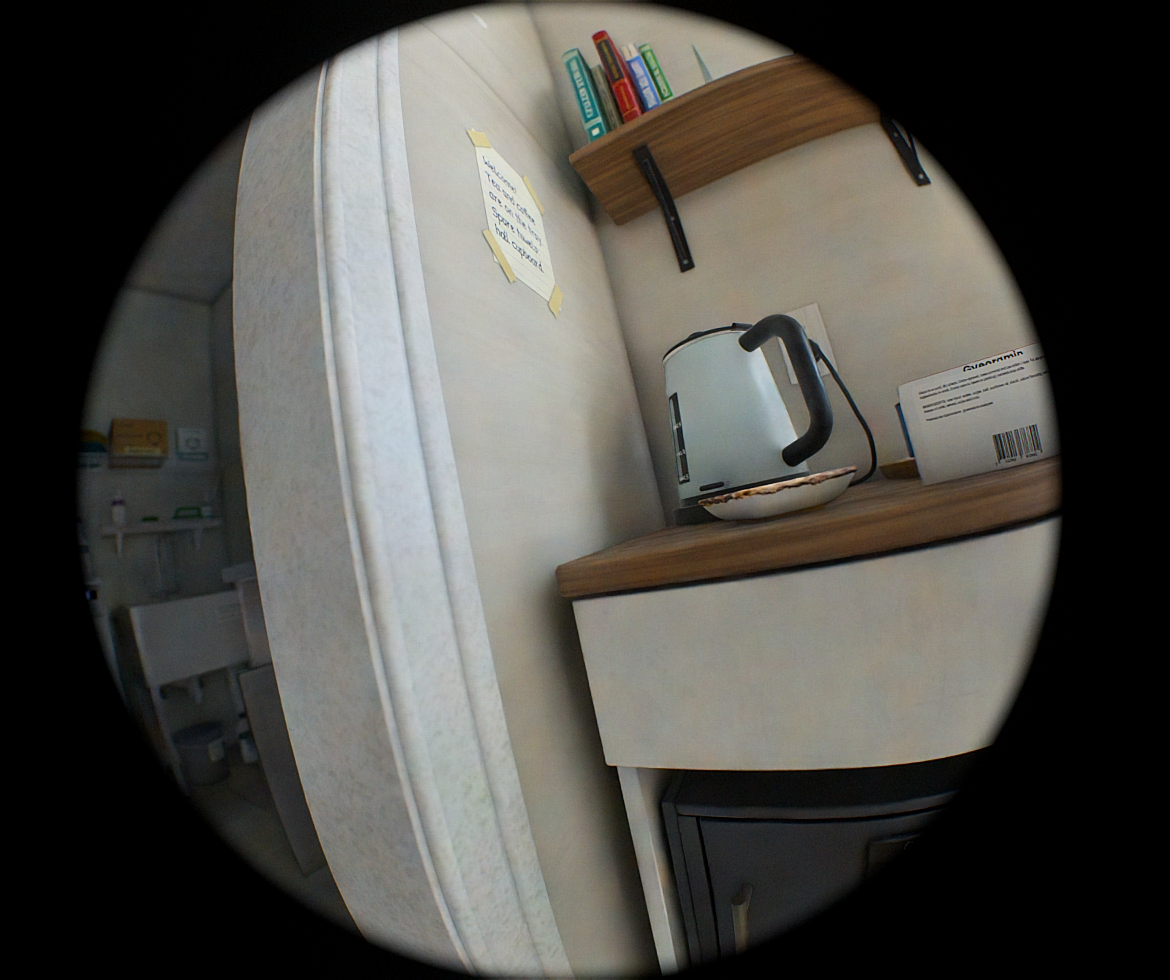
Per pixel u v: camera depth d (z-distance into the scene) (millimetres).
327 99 251
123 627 1571
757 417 462
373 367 250
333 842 246
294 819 1035
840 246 608
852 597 237
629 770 325
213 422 2421
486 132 478
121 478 1910
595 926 312
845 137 589
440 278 339
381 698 214
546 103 741
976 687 203
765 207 657
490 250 422
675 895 331
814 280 629
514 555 343
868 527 227
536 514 386
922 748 216
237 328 286
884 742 227
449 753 231
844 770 299
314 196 242
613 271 786
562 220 642
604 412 603
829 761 241
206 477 2329
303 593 245
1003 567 199
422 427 268
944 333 547
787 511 313
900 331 575
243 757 1857
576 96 614
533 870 250
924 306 558
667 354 530
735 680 269
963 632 209
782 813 280
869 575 233
